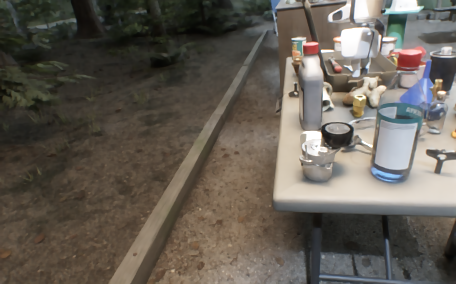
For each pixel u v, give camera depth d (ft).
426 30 17.330
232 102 9.922
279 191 1.849
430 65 2.624
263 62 15.058
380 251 4.099
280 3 8.788
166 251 4.587
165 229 4.772
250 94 10.825
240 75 12.075
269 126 8.197
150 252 4.268
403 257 3.967
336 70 3.592
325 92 2.886
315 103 2.392
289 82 3.822
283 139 2.456
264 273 4.019
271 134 7.747
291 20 7.352
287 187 1.875
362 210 1.715
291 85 3.702
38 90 7.294
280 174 2.012
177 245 4.673
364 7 2.266
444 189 1.674
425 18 20.804
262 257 4.265
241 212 5.191
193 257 4.418
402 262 3.901
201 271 4.174
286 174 2.004
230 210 5.271
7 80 7.330
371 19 2.321
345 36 2.255
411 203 1.633
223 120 8.666
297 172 2.008
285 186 1.887
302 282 3.826
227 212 5.235
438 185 1.710
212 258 4.359
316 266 2.516
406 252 4.031
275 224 4.827
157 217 4.803
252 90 11.213
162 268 4.302
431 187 1.702
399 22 7.878
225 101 9.477
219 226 4.945
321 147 1.793
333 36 7.352
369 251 4.123
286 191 1.840
